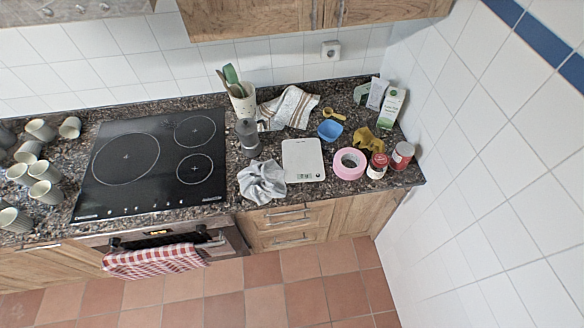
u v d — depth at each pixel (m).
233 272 1.777
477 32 0.751
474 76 0.783
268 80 1.344
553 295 0.637
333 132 1.251
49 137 1.239
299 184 1.110
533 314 0.698
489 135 0.759
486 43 0.726
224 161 1.173
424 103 1.050
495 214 0.777
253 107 1.245
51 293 1.729
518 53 0.640
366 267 1.777
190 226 1.107
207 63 1.216
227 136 1.257
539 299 0.675
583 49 0.511
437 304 1.160
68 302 1.698
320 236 1.610
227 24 0.753
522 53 0.631
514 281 0.743
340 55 1.289
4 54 1.050
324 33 1.184
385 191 1.234
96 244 1.111
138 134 1.267
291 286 1.723
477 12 0.741
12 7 0.513
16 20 0.532
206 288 1.727
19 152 1.167
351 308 1.648
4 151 1.201
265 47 1.195
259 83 1.351
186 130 1.275
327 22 0.792
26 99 1.225
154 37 1.085
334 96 1.389
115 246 1.081
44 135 1.218
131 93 1.284
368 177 1.121
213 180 1.121
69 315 1.658
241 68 1.264
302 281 1.738
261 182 1.117
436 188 1.049
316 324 1.606
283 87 1.369
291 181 1.098
